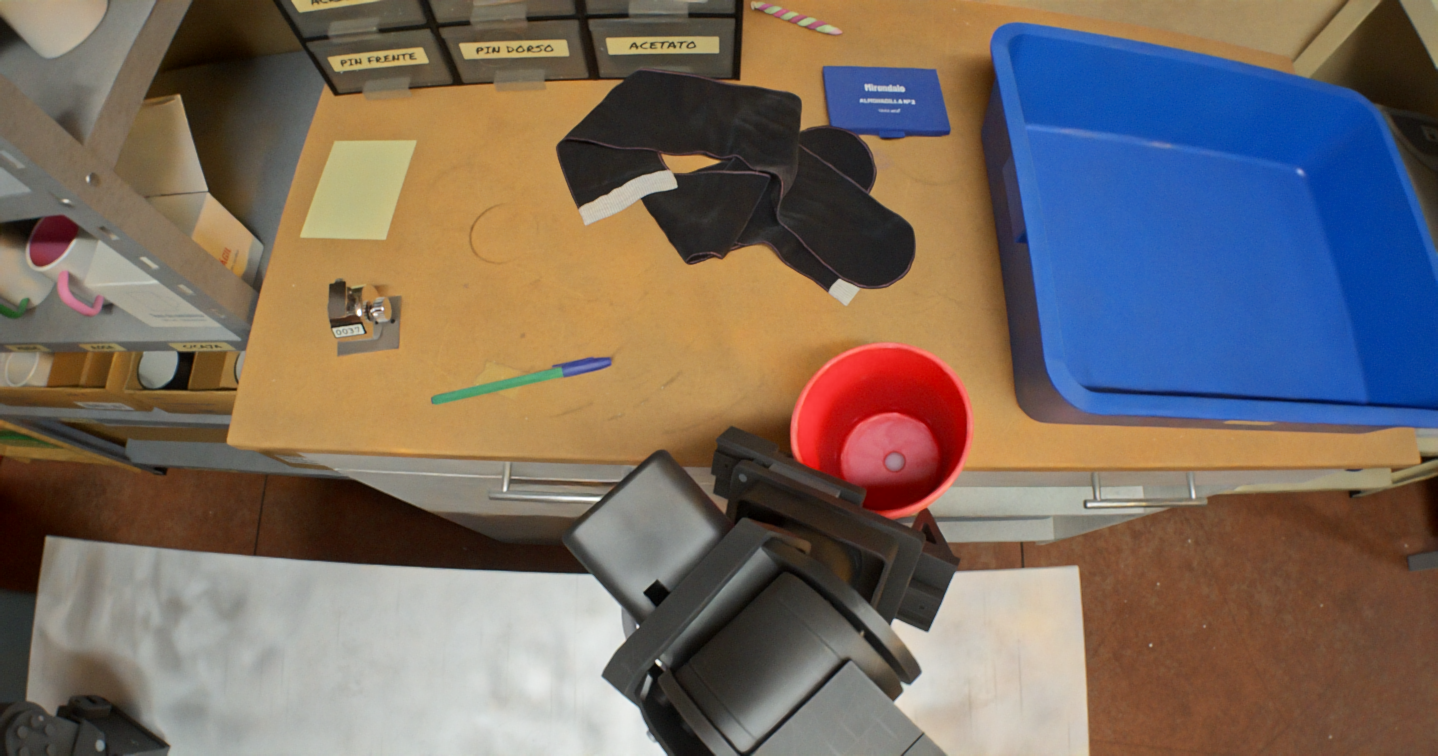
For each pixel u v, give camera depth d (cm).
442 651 59.2
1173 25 70.3
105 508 143.2
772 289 58.3
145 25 42.3
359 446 54.6
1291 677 128.4
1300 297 57.7
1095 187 61.1
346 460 65.8
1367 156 53.6
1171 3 67.3
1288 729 124.9
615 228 60.3
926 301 57.9
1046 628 59.1
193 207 59.8
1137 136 62.5
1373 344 53.8
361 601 60.5
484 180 62.1
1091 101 59.4
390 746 56.5
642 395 55.7
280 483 145.1
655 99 63.4
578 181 61.5
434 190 62.0
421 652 59.1
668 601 25.0
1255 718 126.2
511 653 59.1
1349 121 54.7
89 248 59.7
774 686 19.9
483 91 65.5
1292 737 124.2
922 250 59.4
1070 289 57.8
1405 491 140.4
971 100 64.6
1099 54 54.4
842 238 58.5
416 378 56.3
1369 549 136.3
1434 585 132.6
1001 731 56.4
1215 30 69.7
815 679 19.9
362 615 60.1
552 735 57.0
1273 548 137.5
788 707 19.7
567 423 55.0
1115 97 58.5
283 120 72.8
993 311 57.6
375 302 54.5
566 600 60.6
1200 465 53.4
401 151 63.4
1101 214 60.2
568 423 55.0
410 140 63.8
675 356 56.6
